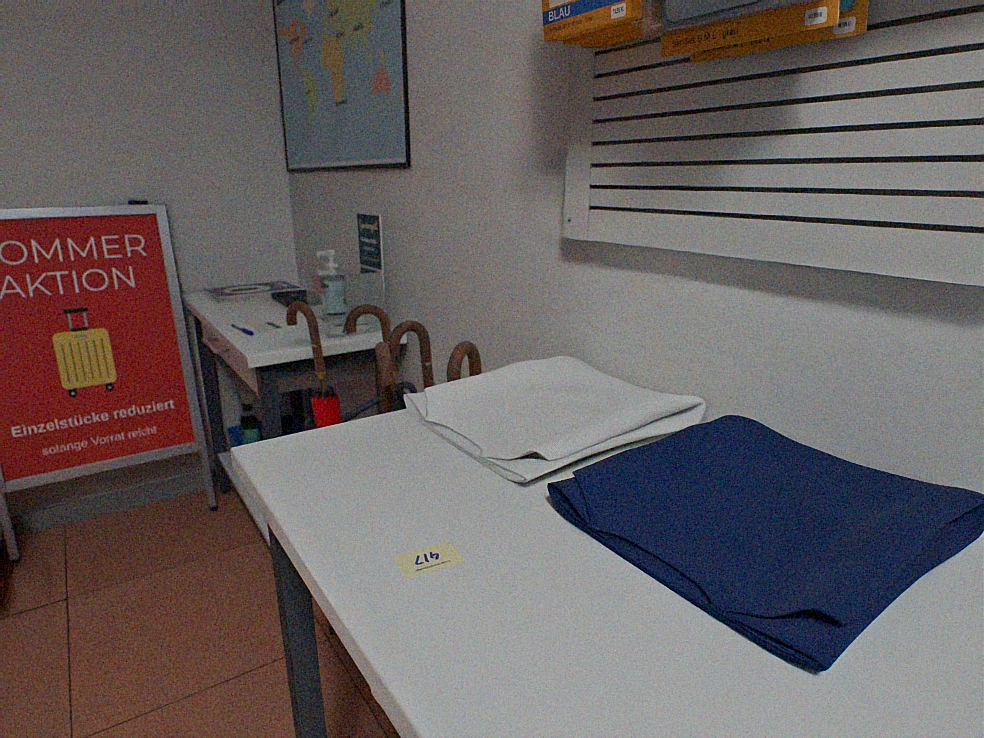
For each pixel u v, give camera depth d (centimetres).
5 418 193.2
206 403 234.6
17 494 212.1
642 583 55.1
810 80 68.4
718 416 90.2
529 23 109.6
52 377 199.3
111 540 212.3
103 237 203.7
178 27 205.5
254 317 185.6
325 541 61.6
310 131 208.3
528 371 102.7
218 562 200.4
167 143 212.2
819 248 70.8
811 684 43.8
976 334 61.9
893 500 64.8
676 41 73.7
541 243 117.3
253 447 83.3
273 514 66.8
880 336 69.7
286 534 63.0
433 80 139.3
